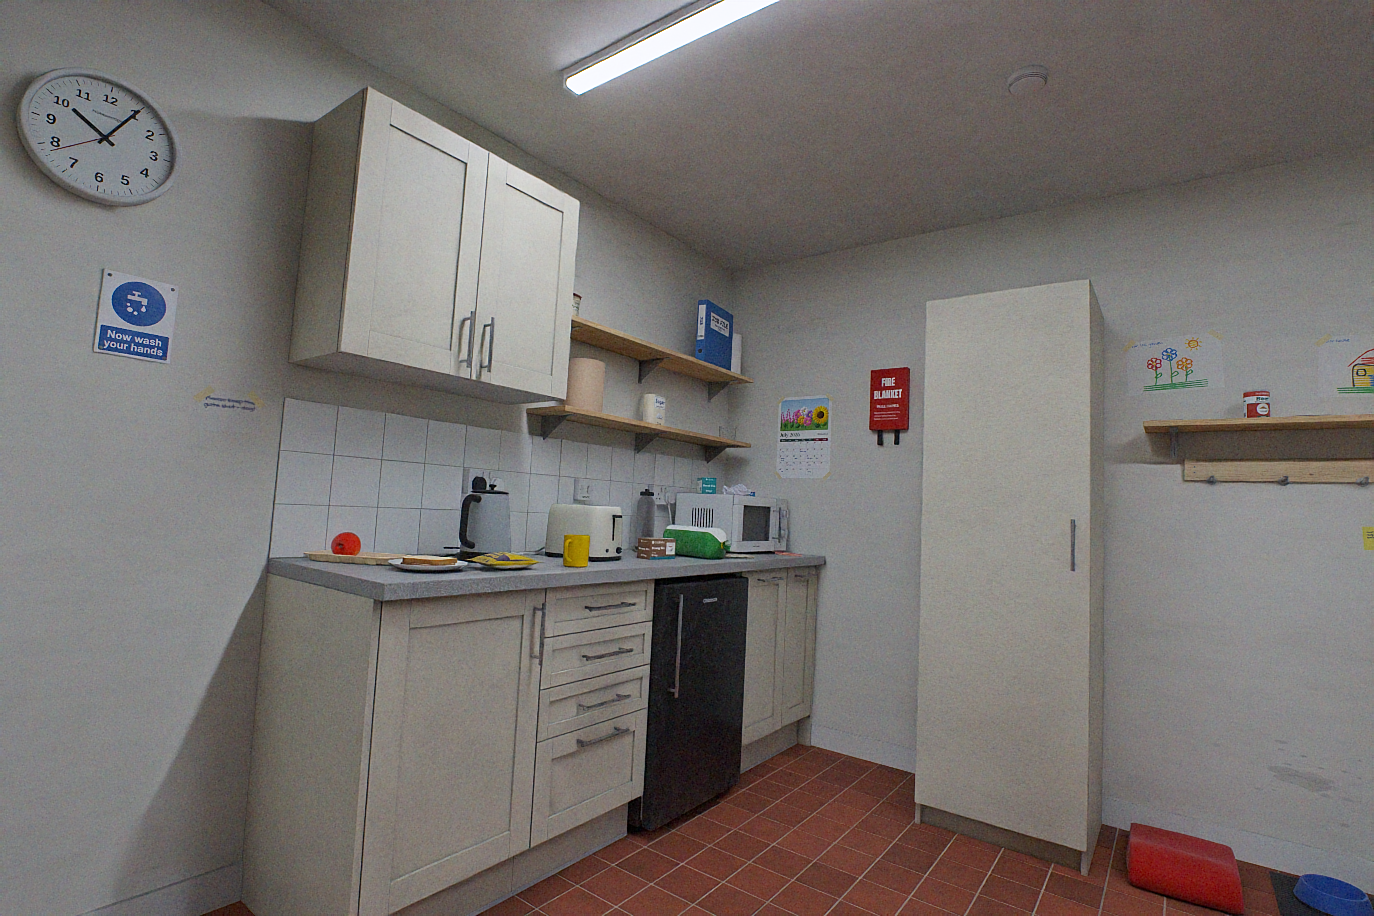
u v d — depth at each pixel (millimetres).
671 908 1819
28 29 1429
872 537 3116
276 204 1843
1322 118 2068
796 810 2468
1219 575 2335
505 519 2064
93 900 1506
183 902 1636
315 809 1538
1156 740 2397
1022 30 1783
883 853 2180
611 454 2915
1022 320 2335
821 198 2815
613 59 1923
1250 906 1933
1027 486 2275
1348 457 2160
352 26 1898
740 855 2122
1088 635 2124
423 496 2191
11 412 1410
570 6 1786
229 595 1744
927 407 2507
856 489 3186
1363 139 2161
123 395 1568
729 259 3558
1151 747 2404
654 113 2263
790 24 1812
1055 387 2252
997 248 2900
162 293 1627
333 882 1462
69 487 1487
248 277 1786
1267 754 2209
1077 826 2089
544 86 2142
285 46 1861
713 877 1989
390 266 1796
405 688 1533
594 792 2021
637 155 2543
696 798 2362
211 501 1713
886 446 3118
